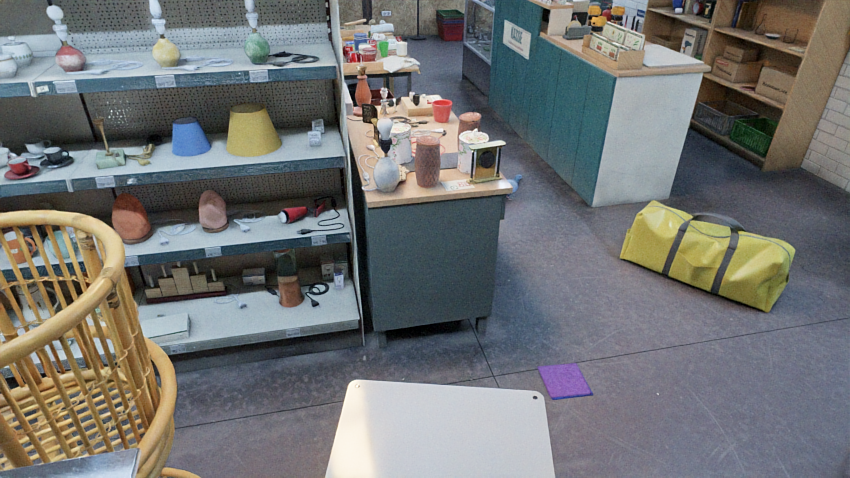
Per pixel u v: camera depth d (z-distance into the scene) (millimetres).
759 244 2741
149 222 2398
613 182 3677
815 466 2045
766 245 2729
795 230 3494
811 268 3136
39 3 1974
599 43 3521
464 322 2733
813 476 2009
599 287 2980
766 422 2216
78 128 2226
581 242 3369
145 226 2240
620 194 3744
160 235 2292
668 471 2026
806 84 3893
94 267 1199
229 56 2062
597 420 2223
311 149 2199
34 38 2028
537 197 3873
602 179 3645
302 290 2647
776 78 4093
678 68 3325
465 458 1065
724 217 2848
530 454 1072
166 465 2044
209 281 2581
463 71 6286
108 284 965
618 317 2768
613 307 2835
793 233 3463
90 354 954
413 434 1112
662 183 3771
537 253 3264
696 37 5001
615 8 4011
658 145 3596
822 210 3718
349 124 2838
